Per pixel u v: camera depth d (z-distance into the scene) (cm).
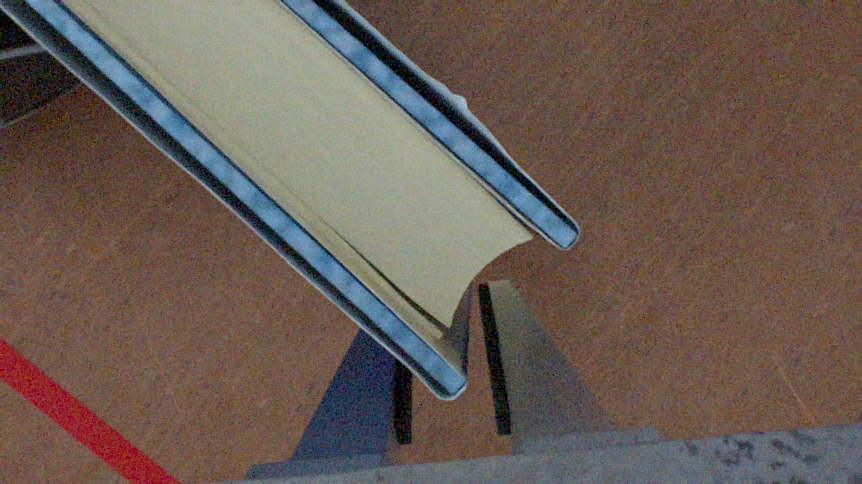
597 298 29.1
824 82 27.9
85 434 31.3
